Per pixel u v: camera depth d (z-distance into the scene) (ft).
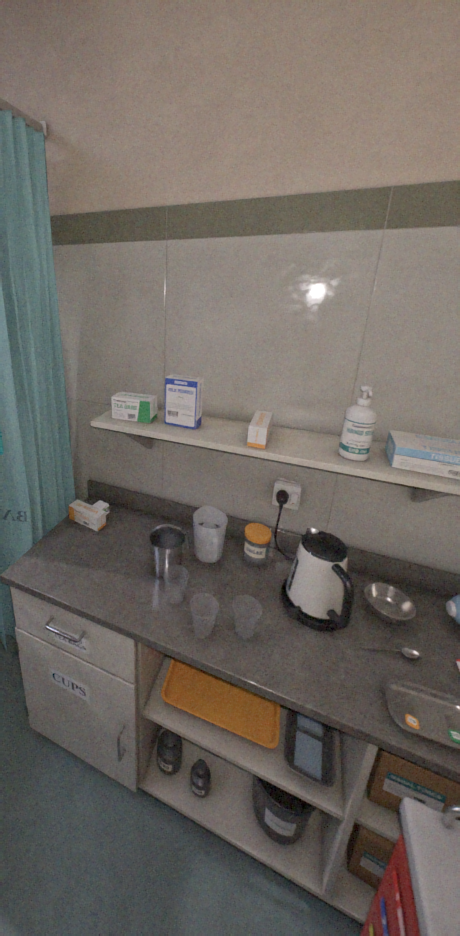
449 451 2.664
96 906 3.271
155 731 4.077
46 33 3.520
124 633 3.069
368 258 2.961
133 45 3.239
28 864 3.505
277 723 3.341
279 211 3.125
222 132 3.148
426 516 3.341
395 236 2.848
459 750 2.263
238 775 3.913
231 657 2.821
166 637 2.978
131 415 3.726
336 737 3.320
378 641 2.968
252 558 3.879
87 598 3.345
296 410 3.551
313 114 2.856
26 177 3.380
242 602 3.325
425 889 1.577
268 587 3.499
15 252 3.470
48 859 3.537
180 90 3.188
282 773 3.065
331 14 2.648
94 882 3.403
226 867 3.503
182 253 3.569
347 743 3.027
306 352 3.361
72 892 3.345
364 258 2.972
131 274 3.854
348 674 2.707
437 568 3.432
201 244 3.471
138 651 3.213
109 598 3.349
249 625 3.096
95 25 3.320
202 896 3.333
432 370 3.000
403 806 1.857
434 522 3.327
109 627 3.129
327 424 3.468
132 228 3.705
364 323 3.104
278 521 3.802
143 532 4.274
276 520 3.982
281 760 3.151
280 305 3.337
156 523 4.444
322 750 3.213
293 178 3.031
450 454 2.618
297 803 3.677
